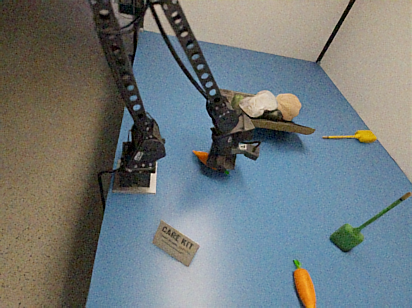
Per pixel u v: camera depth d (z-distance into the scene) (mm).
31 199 1503
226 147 741
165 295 562
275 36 1555
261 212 775
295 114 1047
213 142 768
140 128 557
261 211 777
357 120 1305
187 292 576
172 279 588
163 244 621
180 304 557
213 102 609
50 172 1652
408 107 1088
